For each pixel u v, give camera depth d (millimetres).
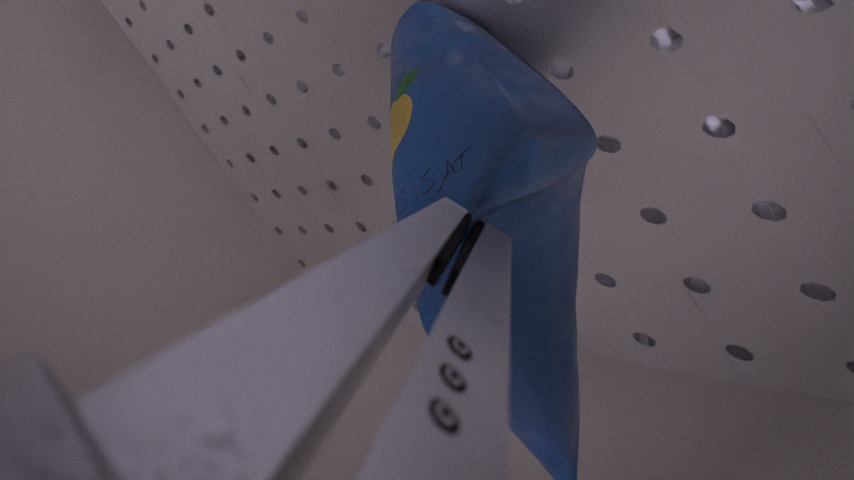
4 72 688
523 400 105
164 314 699
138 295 686
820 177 182
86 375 610
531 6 218
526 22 224
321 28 309
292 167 415
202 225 791
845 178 178
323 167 386
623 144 224
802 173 185
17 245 617
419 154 151
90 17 808
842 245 189
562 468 103
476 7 235
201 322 728
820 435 271
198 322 725
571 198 142
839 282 196
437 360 54
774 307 217
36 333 594
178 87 474
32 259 621
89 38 792
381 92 304
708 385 324
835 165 178
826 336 210
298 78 349
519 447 361
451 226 98
